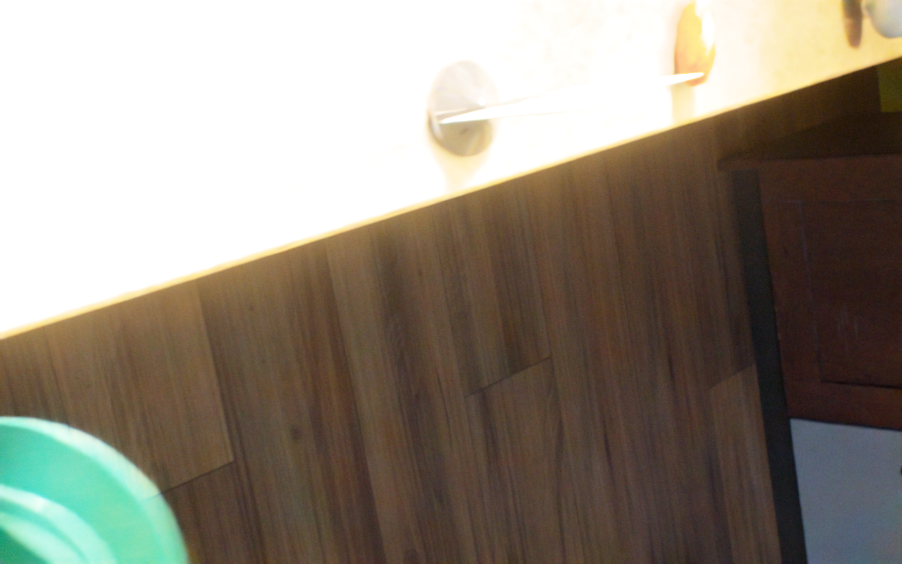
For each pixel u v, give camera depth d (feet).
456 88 1.669
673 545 7.028
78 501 0.388
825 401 7.072
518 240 6.075
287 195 1.504
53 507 0.384
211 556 4.882
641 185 6.749
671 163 6.935
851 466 7.066
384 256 5.473
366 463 5.430
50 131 1.291
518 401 6.102
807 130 7.812
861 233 6.679
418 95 1.650
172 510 4.754
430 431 5.691
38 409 4.370
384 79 1.608
